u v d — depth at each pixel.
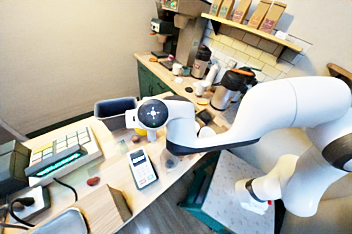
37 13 0.612
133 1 1.004
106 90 1.480
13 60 0.664
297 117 0.173
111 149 0.504
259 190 0.483
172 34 1.291
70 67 1.029
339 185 0.728
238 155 1.487
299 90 0.167
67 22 0.790
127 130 0.594
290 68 0.753
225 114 0.861
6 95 0.745
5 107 0.781
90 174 0.414
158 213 1.027
